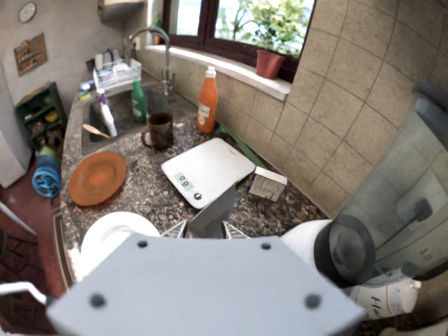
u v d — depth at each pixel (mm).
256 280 52
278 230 342
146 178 390
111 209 311
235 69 437
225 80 498
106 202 319
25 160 1052
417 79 99
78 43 1121
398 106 157
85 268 191
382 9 80
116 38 1478
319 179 373
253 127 493
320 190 381
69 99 1532
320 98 292
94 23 1084
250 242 90
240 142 494
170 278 51
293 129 384
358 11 123
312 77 284
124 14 1018
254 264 65
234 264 65
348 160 291
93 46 1320
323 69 255
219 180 399
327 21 187
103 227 262
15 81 611
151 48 825
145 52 978
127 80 848
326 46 222
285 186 348
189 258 69
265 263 65
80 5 729
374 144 227
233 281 52
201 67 563
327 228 166
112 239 261
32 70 782
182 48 750
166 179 398
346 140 280
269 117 429
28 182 1009
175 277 52
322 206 390
